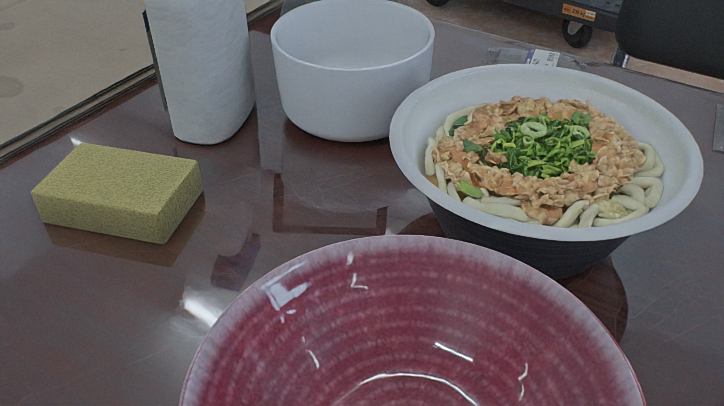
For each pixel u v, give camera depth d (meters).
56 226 0.467
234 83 0.530
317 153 0.532
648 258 0.439
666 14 0.793
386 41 0.594
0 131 0.537
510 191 0.396
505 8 2.527
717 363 0.375
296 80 0.505
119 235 0.457
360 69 0.483
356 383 0.346
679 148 0.415
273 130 0.558
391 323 0.361
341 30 0.594
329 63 0.605
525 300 0.343
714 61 0.780
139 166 0.473
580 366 0.316
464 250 0.358
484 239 0.391
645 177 0.408
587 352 0.315
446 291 0.360
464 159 0.422
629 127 0.456
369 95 0.498
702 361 0.376
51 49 0.646
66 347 0.387
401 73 0.496
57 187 0.456
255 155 0.531
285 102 0.538
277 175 0.510
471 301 0.356
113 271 0.433
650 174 0.411
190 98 0.510
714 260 0.438
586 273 0.429
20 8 0.719
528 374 0.333
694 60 0.791
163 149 0.538
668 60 0.806
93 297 0.416
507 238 0.378
